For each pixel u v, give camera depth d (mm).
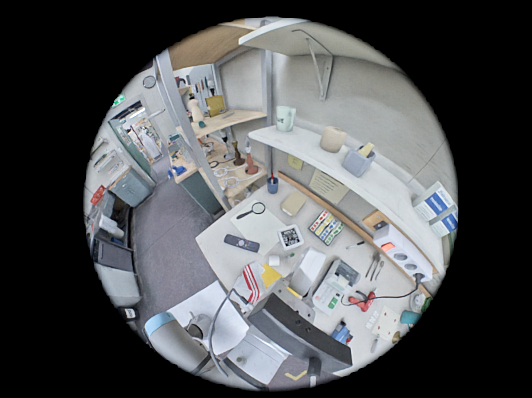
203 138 1392
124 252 865
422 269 101
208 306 340
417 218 152
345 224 572
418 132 123
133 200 1507
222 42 157
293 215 573
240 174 791
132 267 872
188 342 67
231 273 432
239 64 338
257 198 683
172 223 1494
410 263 142
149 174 1873
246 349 61
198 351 62
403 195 198
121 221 1177
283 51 171
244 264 460
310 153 279
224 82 499
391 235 164
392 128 185
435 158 108
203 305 339
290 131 386
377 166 271
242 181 746
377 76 113
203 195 1220
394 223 174
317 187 599
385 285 339
